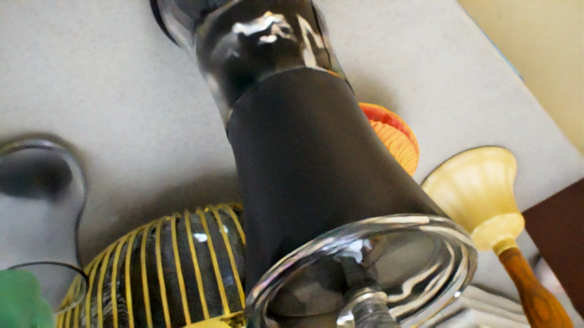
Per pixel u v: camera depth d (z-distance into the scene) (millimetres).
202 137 408
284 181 208
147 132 392
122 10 327
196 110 390
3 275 114
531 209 583
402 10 377
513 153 515
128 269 376
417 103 440
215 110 394
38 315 115
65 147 383
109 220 441
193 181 435
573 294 532
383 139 389
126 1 324
